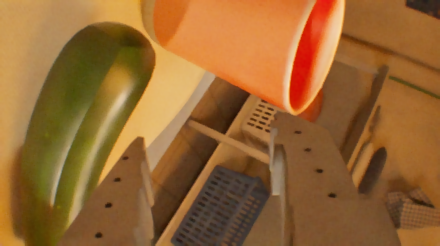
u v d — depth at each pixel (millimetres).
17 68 168
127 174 95
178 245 1884
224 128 2562
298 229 60
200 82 321
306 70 241
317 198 80
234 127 2061
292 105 218
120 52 156
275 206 2293
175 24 213
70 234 75
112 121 169
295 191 82
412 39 2326
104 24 164
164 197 2228
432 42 2219
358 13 2448
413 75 2447
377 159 1993
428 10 1799
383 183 2175
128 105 170
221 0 194
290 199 80
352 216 61
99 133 167
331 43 236
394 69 2509
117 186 90
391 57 2559
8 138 178
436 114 2271
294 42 171
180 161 2228
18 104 177
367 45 2657
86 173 176
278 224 2235
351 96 2503
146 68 168
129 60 159
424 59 2409
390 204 1921
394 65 2523
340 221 60
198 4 201
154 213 2198
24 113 182
